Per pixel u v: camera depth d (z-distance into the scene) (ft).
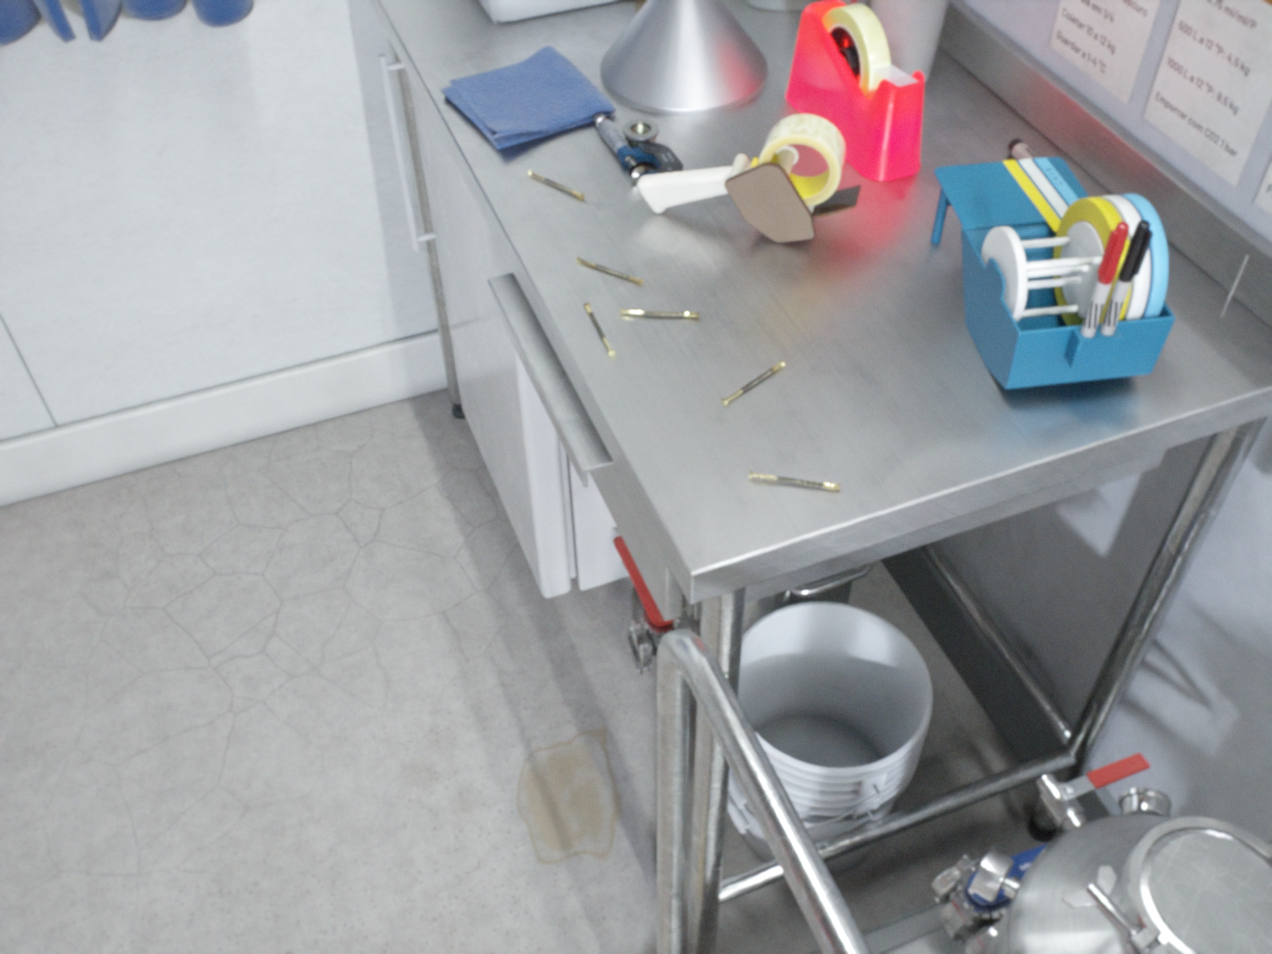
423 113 5.801
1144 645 4.560
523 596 6.769
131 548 7.052
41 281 6.470
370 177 6.772
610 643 6.542
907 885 5.588
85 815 5.891
